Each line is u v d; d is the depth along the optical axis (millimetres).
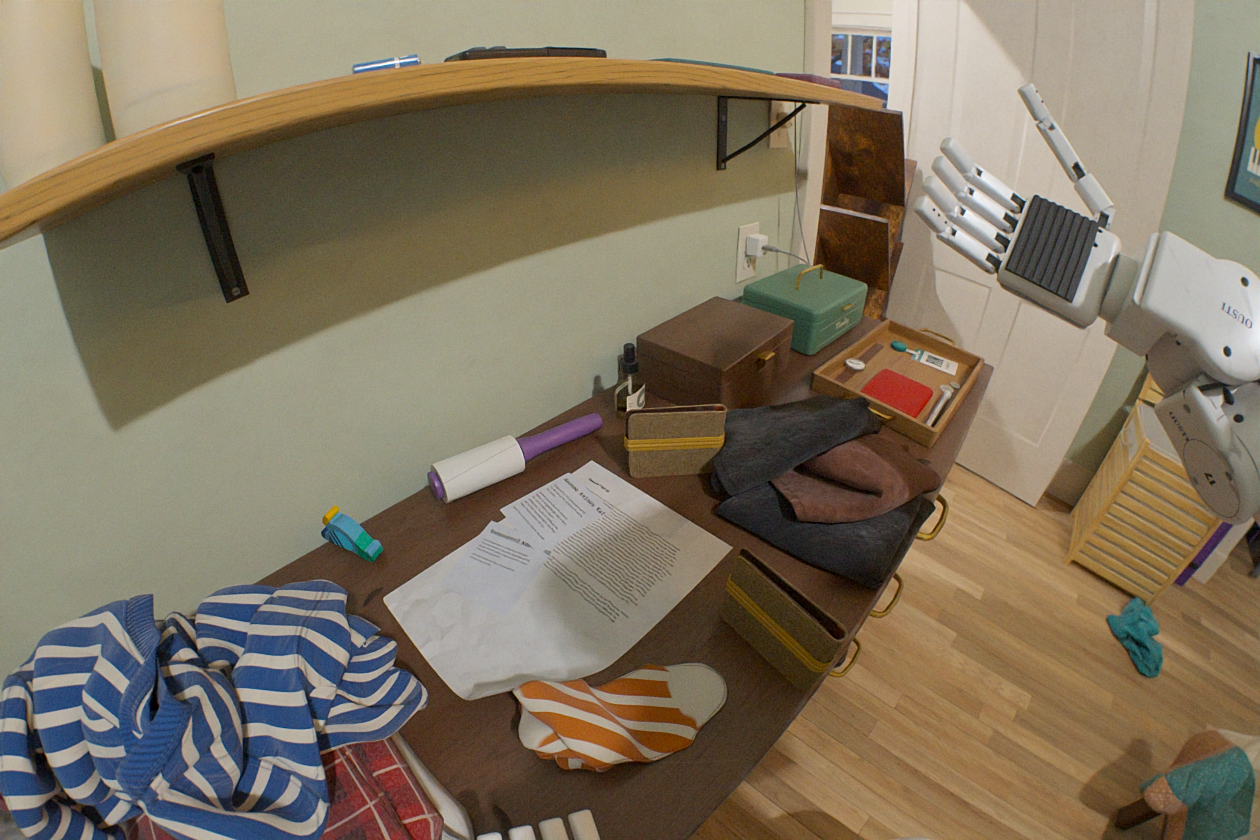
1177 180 784
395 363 524
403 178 438
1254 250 633
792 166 904
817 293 822
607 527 525
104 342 293
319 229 403
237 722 205
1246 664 690
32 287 227
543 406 715
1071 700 903
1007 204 284
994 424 1571
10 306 215
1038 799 722
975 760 865
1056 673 985
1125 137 801
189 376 365
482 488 565
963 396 663
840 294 819
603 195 622
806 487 492
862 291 854
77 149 157
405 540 517
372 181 418
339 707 262
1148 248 187
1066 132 954
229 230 341
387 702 298
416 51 380
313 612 293
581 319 694
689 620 427
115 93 138
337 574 477
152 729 155
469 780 311
